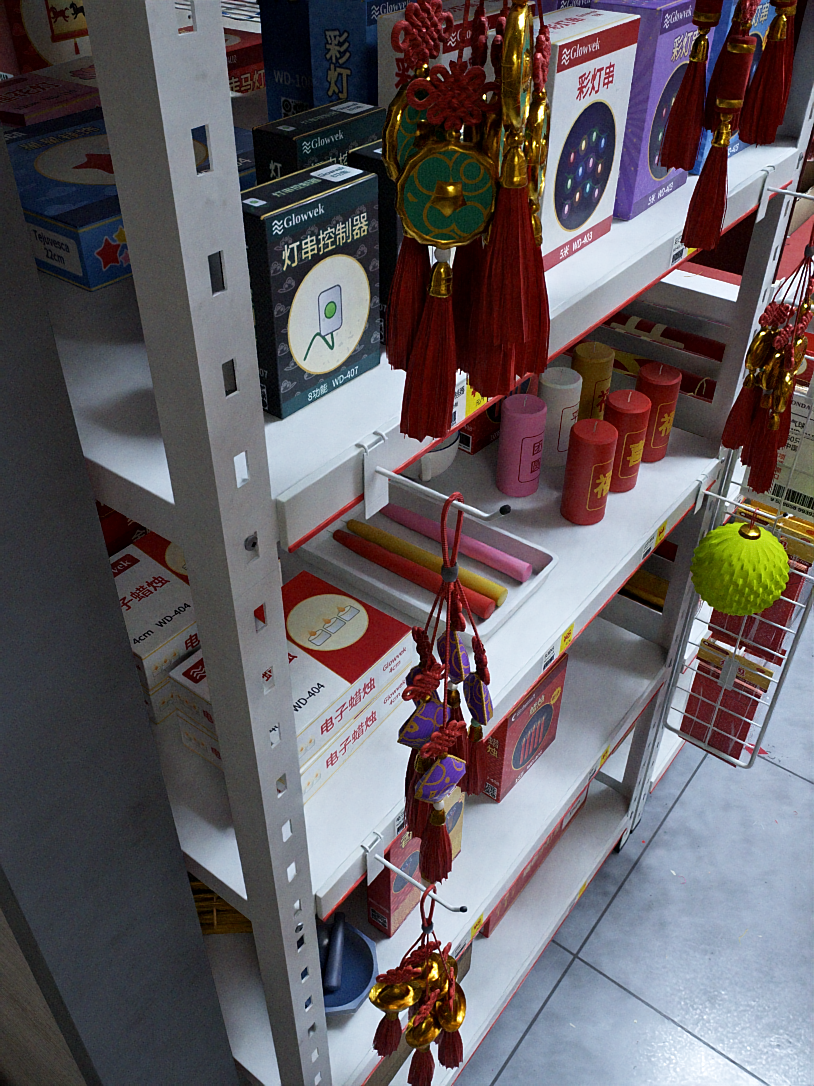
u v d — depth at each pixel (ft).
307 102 3.054
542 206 2.242
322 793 2.660
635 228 2.616
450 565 1.823
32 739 1.580
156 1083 2.412
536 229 1.509
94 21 1.138
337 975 3.413
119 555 3.007
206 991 2.436
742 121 2.105
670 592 4.653
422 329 1.450
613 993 5.124
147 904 2.055
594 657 4.802
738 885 5.625
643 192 2.655
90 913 1.901
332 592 2.872
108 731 1.727
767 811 6.027
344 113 2.077
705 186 2.027
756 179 2.954
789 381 3.212
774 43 1.992
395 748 2.783
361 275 1.841
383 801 2.639
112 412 1.856
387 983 2.644
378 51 2.305
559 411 3.747
